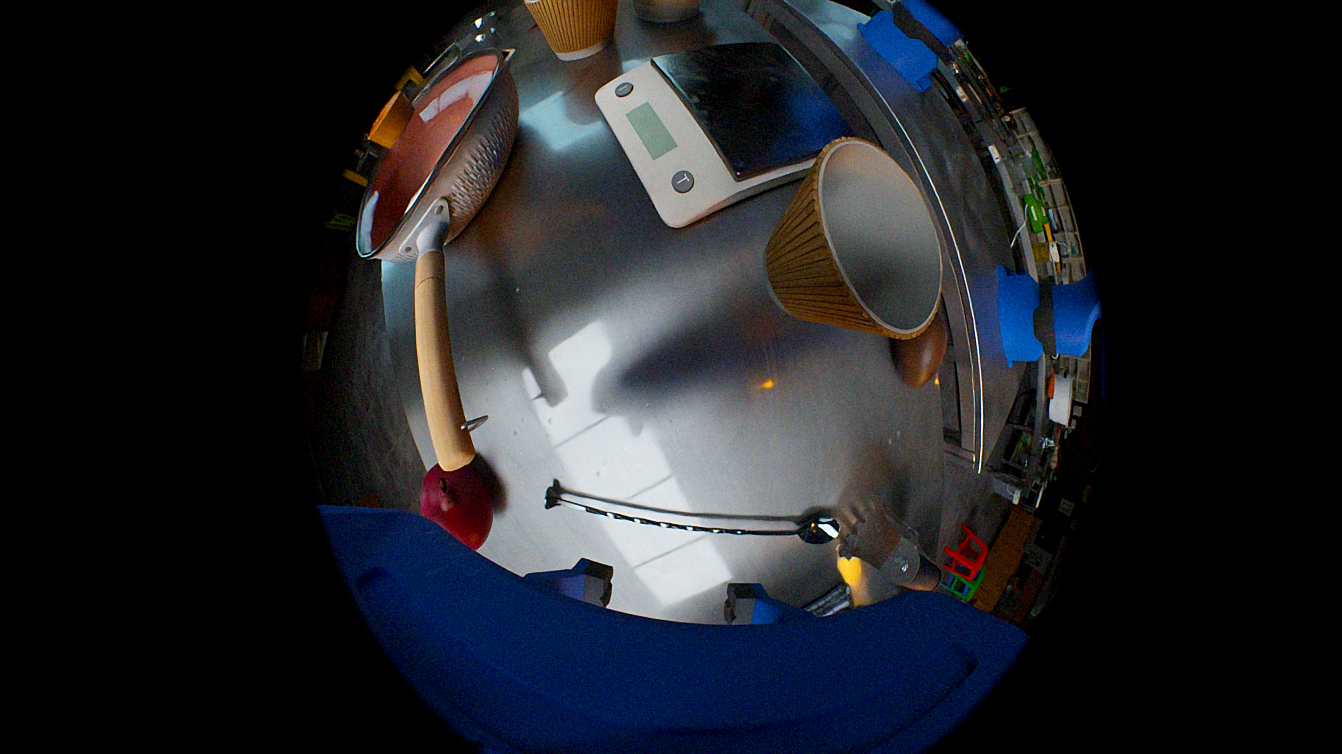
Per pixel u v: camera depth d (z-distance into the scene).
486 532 0.156
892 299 0.146
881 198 0.130
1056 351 0.133
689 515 0.219
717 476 0.219
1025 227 0.351
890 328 0.107
